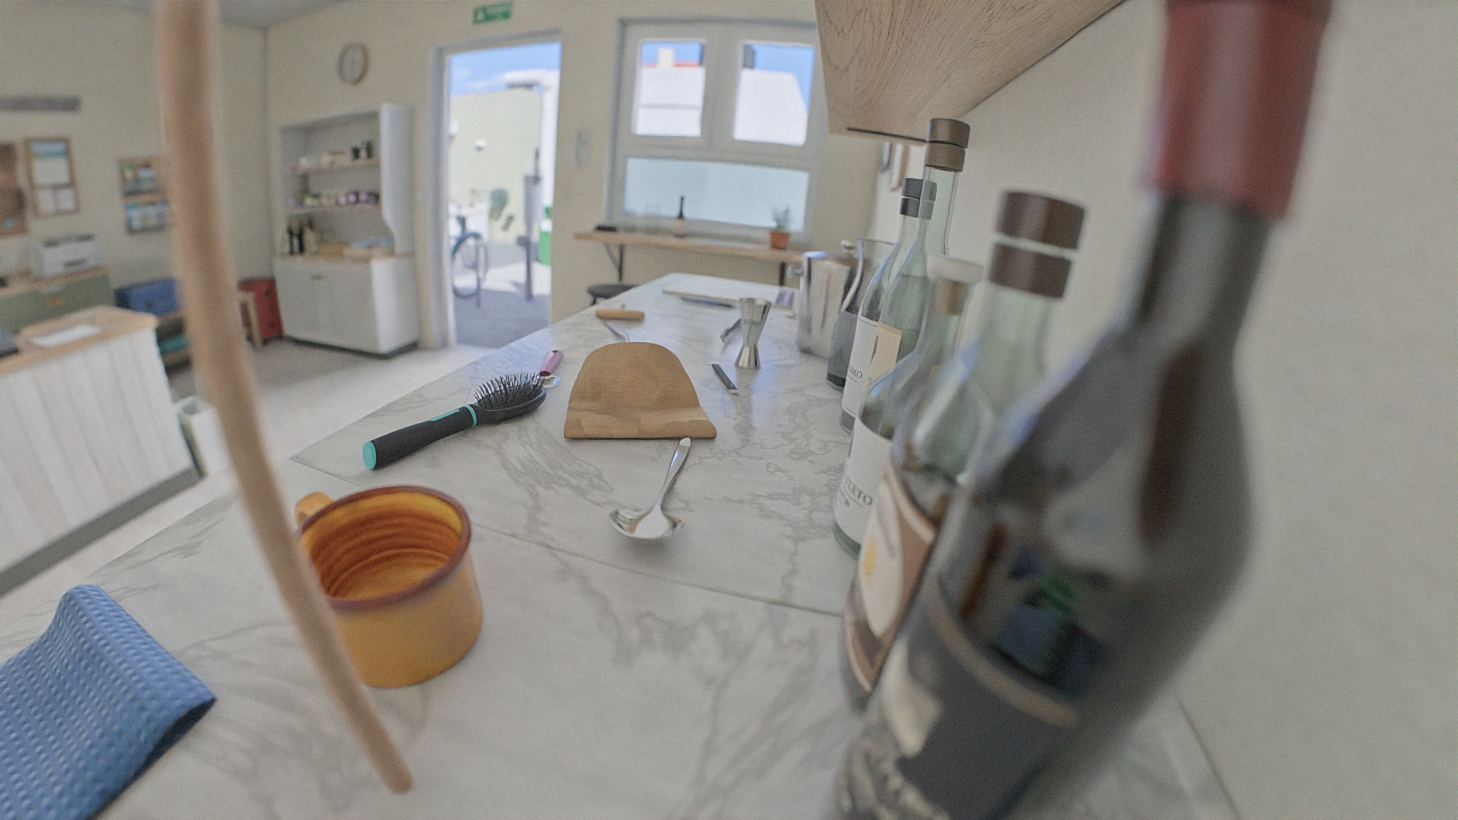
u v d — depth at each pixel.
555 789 0.184
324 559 0.233
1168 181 0.070
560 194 2.820
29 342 1.016
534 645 0.256
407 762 0.180
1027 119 0.413
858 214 2.505
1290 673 0.101
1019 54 0.372
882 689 0.143
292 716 0.183
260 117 2.997
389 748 0.156
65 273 1.732
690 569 0.329
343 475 0.373
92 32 1.599
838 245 2.593
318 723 0.184
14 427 0.908
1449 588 0.059
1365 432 0.091
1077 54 0.300
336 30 2.653
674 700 0.235
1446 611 0.058
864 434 0.325
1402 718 0.062
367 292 2.942
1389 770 0.060
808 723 0.228
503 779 0.183
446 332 3.507
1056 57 0.340
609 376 0.548
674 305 1.054
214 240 0.080
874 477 0.320
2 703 0.118
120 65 1.841
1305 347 0.117
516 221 9.743
